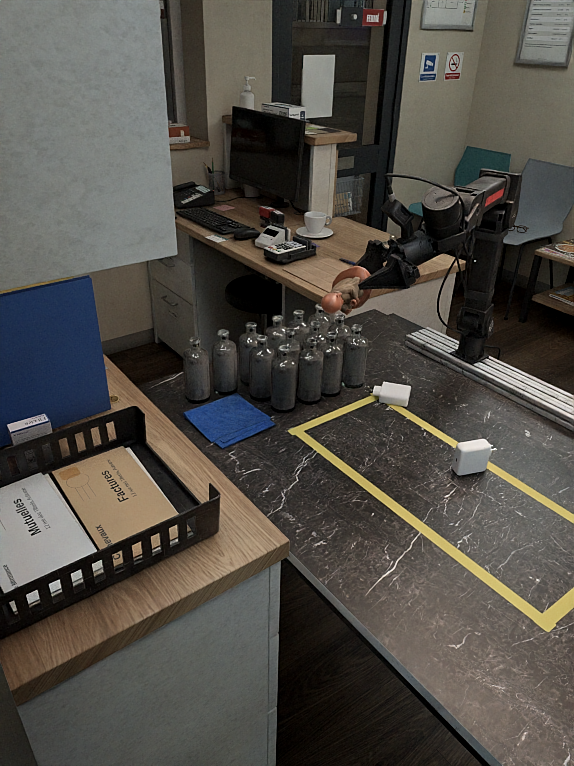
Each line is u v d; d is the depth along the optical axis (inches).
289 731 57.58
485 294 55.01
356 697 60.62
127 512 31.75
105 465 35.02
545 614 35.61
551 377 116.79
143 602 27.37
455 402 55.38
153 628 27.30
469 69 147.29
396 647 33.53
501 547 40.13
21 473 33.76
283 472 46.27
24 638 25.66
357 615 35.28
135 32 17.03
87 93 16.95
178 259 105.78
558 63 132.22
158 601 27.43
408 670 32.35
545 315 141.78
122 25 16.75
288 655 64.46
